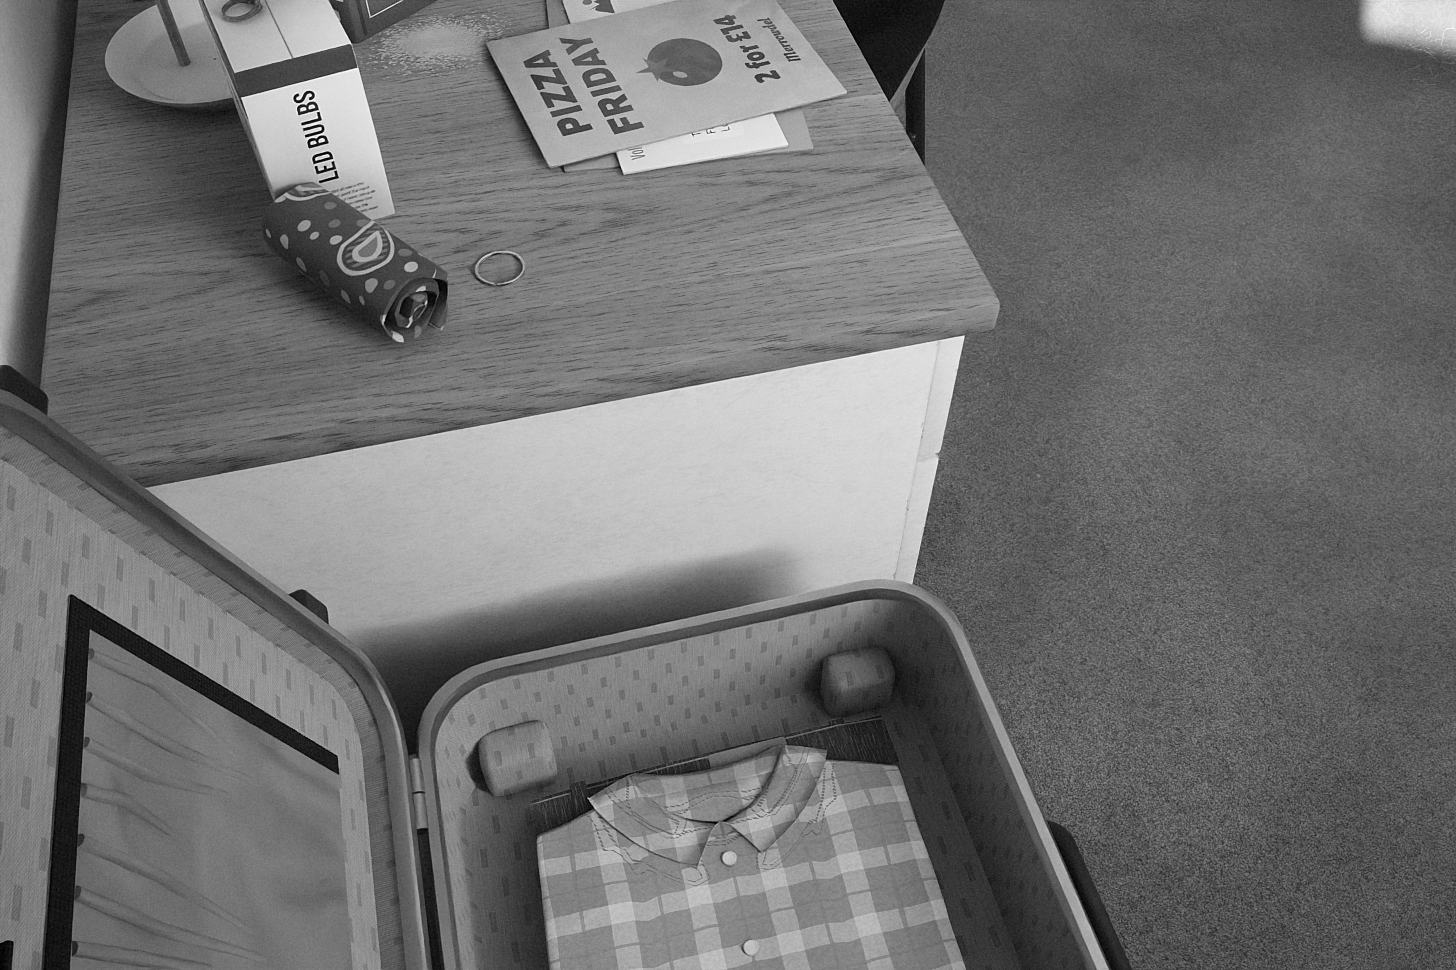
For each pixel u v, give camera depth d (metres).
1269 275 1.858
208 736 0.612
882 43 1.363
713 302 0.745
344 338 0.726
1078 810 1.349
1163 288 1.841
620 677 0.845
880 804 0.823
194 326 0.731
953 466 1.636
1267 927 1.274
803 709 0.914
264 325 0.732
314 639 0.724
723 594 0.935
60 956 0.469
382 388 0.702
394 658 0.892
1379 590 1.522
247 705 0.654
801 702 0.916
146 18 0.891
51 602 0.547
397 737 0.757
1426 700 1.431
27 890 0.469
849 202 0.800
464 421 0.708
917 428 0.838
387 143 0.835
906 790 0.877
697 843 0.811
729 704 0.908
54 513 0.573
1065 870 0.720
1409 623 1.494
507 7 0.934
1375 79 2.156
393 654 0.888
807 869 0.795
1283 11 2.282
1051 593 1.517
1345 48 2.212
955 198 1.962
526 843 0.852
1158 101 2.116
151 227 0.783
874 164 0.824
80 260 0.765
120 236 0.778
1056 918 0.733
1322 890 1.297
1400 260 1.879
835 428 0.817
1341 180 1.992
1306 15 2.274
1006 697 1.432
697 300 0.746
